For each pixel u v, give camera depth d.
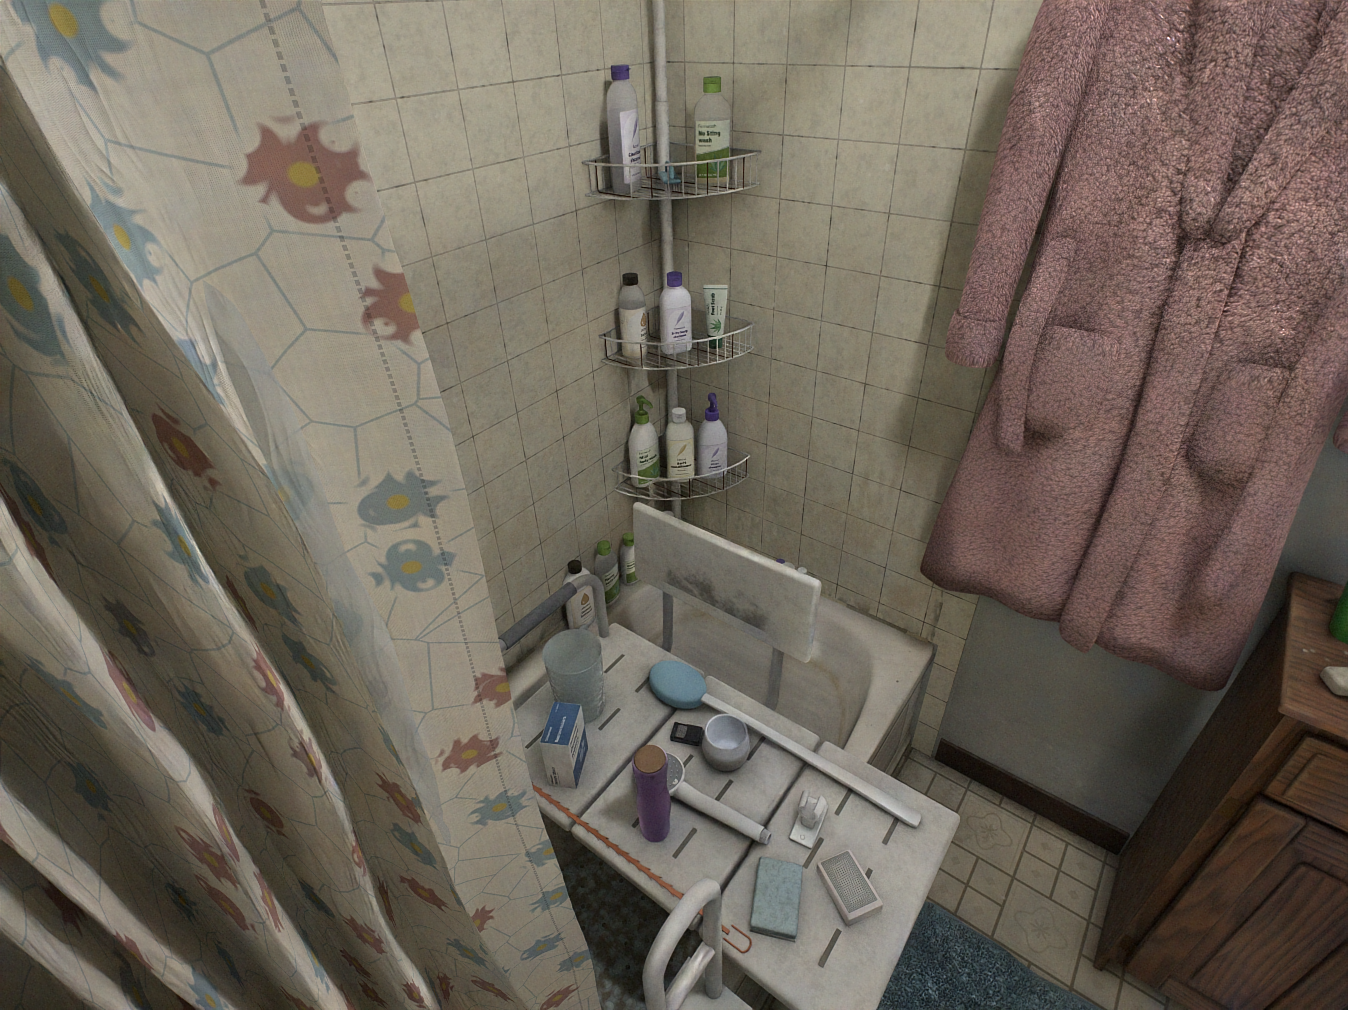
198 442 0.205
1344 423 0.871
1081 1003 1.355
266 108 0.206
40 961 0.186
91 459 0.173
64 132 0.180
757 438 1.647
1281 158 0.783
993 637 1.521
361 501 0.288
